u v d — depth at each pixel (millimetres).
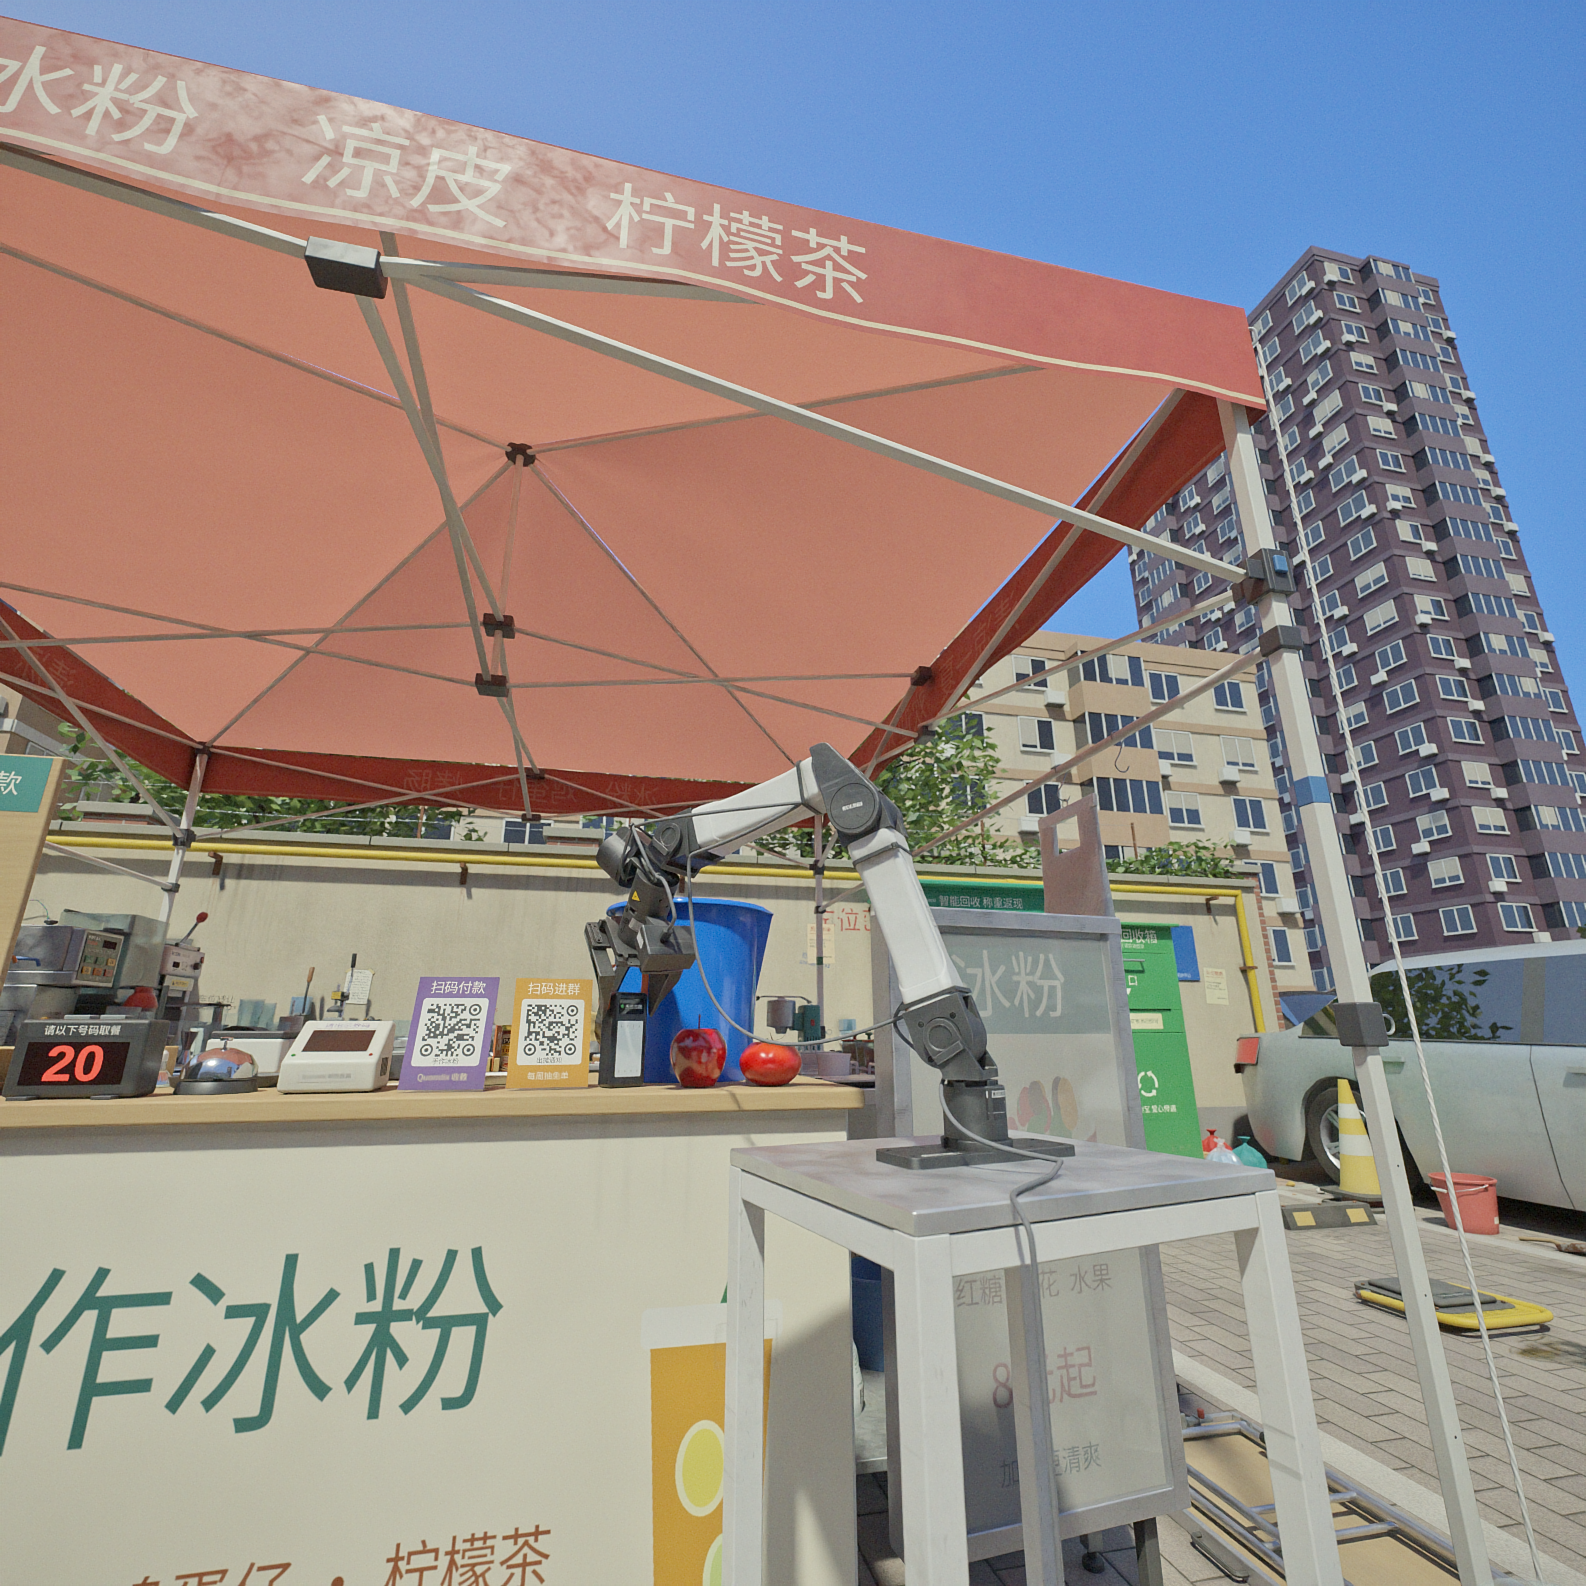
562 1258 891
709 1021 1153
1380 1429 1972
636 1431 860
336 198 1057
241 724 3478
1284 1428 631
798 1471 883
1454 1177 4149
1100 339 1317
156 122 1021
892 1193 592
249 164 1043
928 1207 544
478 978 1014
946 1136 761
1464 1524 908
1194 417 1541
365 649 3205
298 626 2994
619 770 3933
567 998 1040
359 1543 781
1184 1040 5329
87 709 2797
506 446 2624
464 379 1924
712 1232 933
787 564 2518
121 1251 804
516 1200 897
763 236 1206
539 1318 869
